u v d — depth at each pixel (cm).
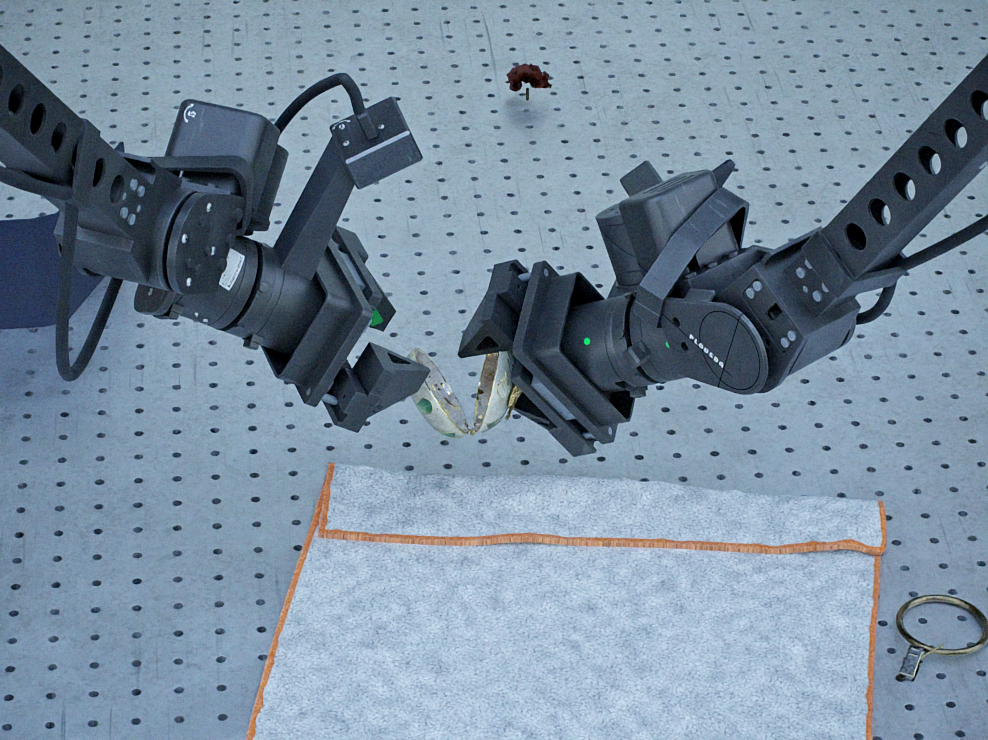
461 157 198.8
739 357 144.0
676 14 218.1
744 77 209.8
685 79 209.3
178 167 144.3
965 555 162.0
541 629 155.2
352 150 145.5
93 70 208.8
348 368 152.0
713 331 144.9
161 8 217.4
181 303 147.2
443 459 168.9
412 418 172.3
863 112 205.7
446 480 165.4
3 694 150.2
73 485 165.9
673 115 204.6
